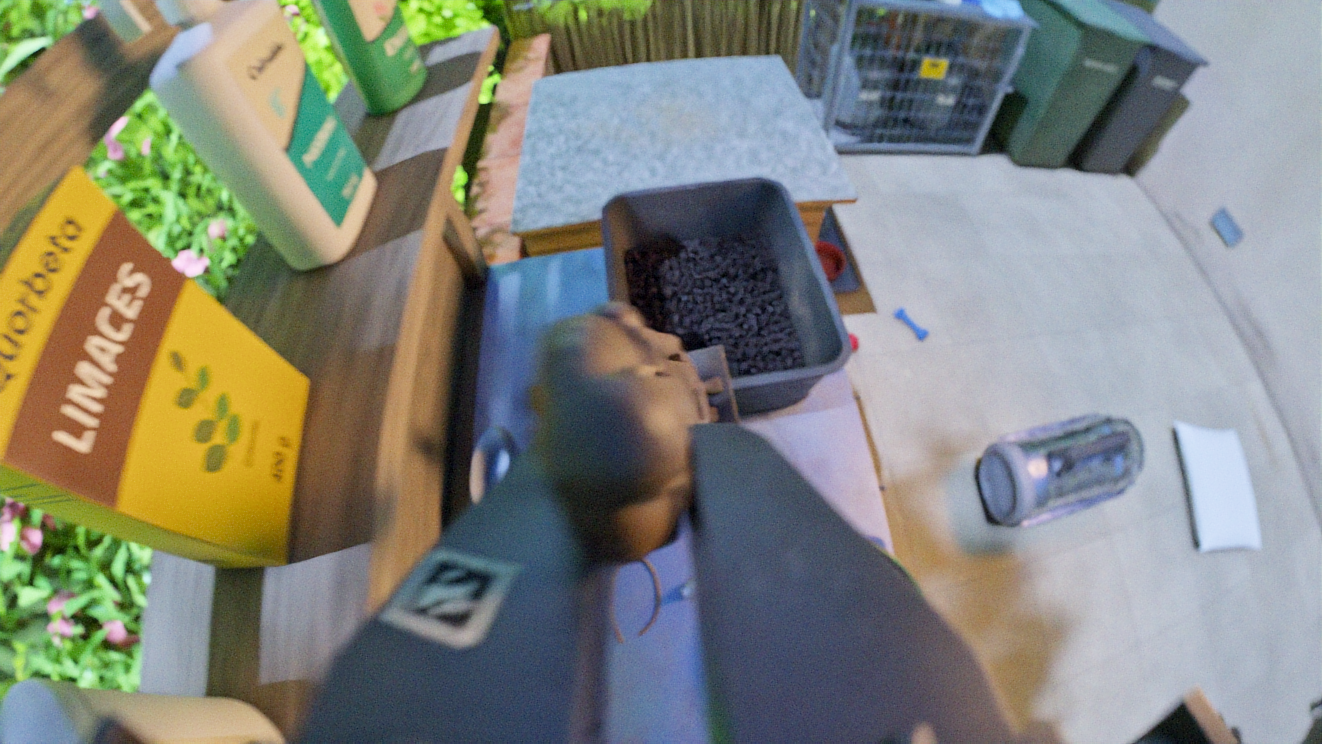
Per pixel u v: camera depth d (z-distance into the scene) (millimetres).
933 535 1297
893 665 50
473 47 407
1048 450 1062
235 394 171
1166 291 1677
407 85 350
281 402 203
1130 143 1843
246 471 170
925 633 54
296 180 218
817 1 1879
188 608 168
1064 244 1822
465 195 2114
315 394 224
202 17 141
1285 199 1126
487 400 647
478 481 561
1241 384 1408
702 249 691
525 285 739
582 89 1398
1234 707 821
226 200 727
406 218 283
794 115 1274
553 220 1104
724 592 62
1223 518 1062
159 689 146
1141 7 1592
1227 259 1543
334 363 233
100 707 76
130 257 116
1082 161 2039
